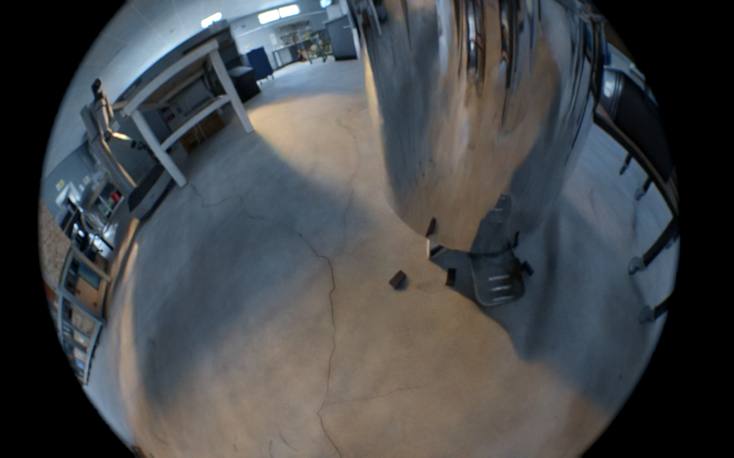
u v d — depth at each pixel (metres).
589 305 0.244
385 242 0.513
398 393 0.295
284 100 1.695
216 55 0.759
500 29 0.077
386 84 0.208
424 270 0.446
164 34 1.409
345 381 0.328
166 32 1.400
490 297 0.285
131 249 0.867
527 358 0.256
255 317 0.447
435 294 0.406
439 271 0.436
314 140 0.934
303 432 0.255
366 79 0.247
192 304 0.497
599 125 0.182
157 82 0.541
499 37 0.084
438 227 0.331
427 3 0.091
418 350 0.342
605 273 0.257
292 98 1.659
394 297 0.423
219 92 3.179
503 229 0.267
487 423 0.197
